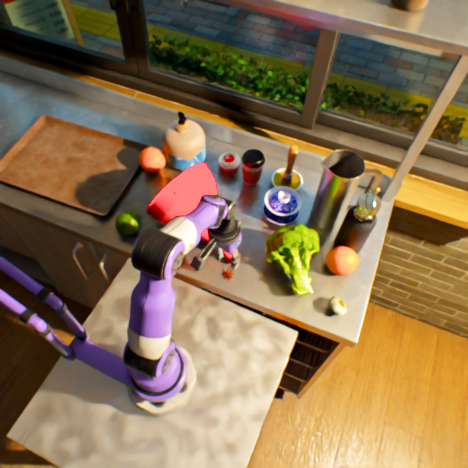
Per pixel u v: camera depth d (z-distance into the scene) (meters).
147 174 1.224
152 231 0.565
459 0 0.697
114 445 0.826
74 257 1.207
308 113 1.302
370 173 0.980
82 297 1.701
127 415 0.856
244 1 0.711
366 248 1.096
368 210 0.918
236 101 1.381
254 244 1.097
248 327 0.964
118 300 0.995
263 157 1.121
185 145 1.139
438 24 0.656
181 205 0.978
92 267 1.338
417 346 1.822
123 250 1.081
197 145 1.154
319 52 1.127
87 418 0.852
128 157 1.255
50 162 1.239
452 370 1.767
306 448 1.596
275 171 1.209
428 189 1.273
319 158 1.192
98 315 0.974
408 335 1.849
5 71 1.466
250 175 1.151
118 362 0.828
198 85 1.393
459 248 1.417
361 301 1.013
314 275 1.049
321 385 1.725
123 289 1.011
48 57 1.553
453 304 1.684
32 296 1.923
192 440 0.833
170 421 0.851
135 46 1.369
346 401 1.692
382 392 1.713
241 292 1.021
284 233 0.952
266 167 1.246
